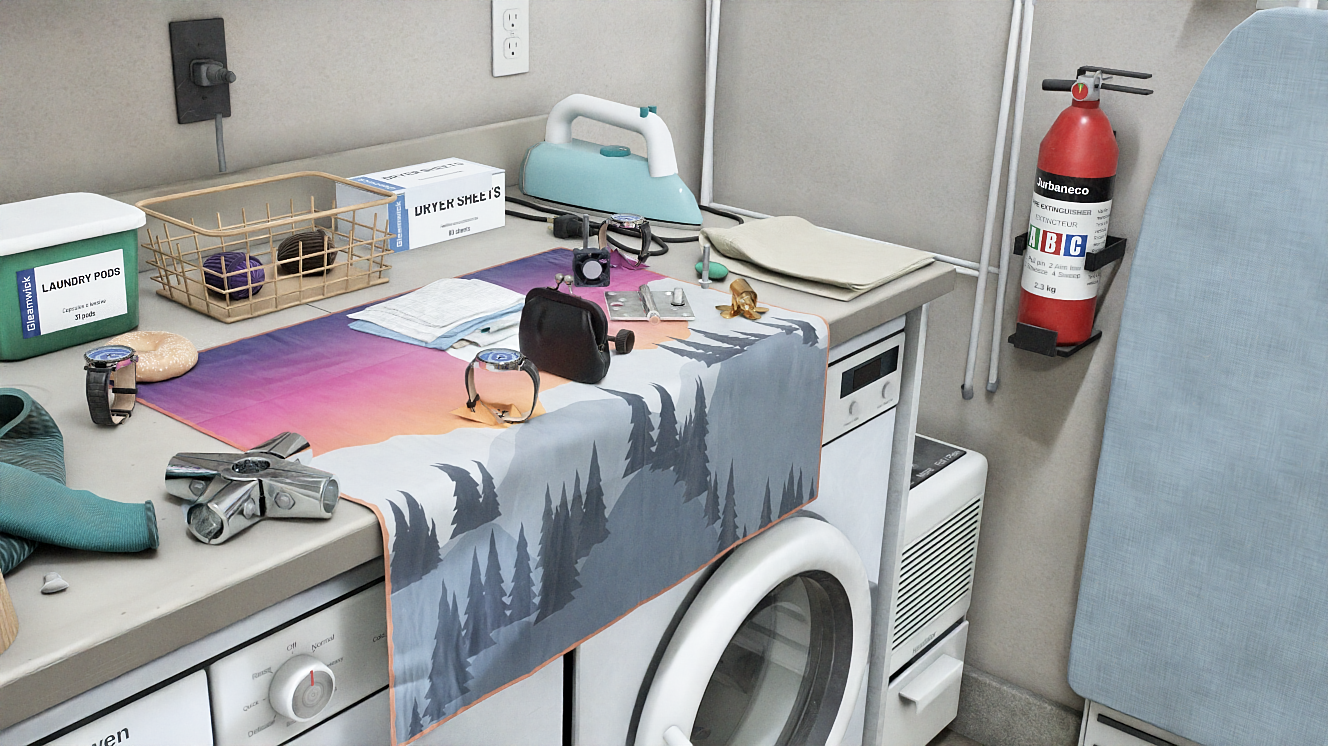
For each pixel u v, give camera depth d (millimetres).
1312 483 1756
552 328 1304
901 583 2011
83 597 923
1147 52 1884
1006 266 2071
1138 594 1952
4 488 952
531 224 1812
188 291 1451
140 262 1563
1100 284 2012
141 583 942
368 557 1049
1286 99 1646
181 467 1039
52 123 1488
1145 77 1809
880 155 2182
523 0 1974
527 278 1594
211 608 945
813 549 1606
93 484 1076
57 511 957
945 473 2085
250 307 1434
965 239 2128
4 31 1424
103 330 1363
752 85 2298
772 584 1550
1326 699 1824
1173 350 1820
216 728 1035
